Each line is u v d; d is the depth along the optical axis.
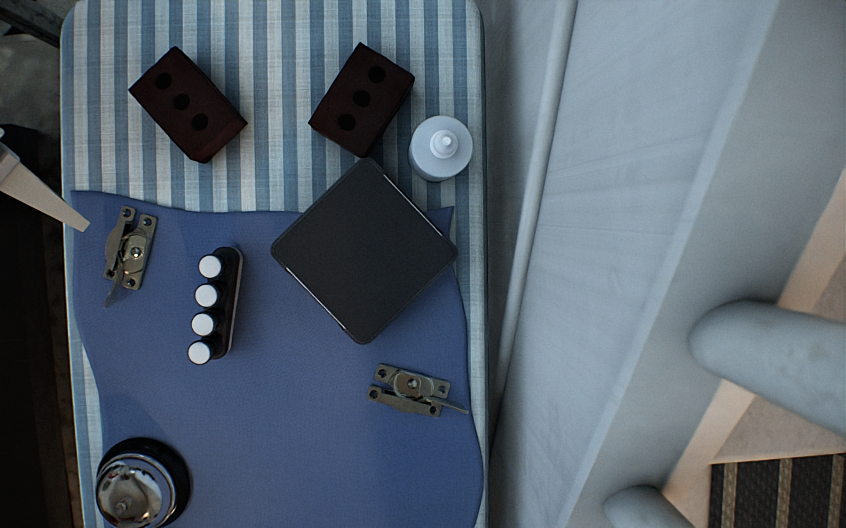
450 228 0.608
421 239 0.561
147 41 0.587
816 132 0.204
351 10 0.594
